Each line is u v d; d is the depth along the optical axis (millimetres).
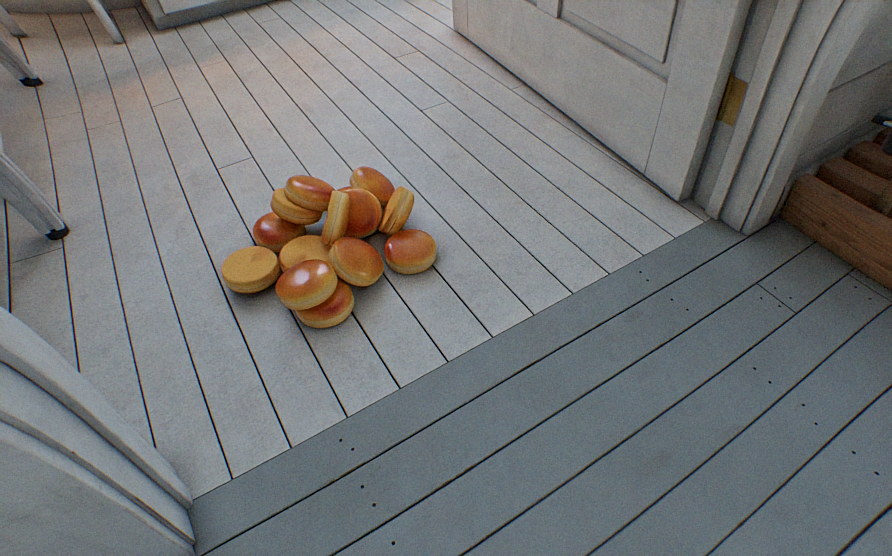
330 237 969
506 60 1554
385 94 1498
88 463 495
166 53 1761
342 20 1893
